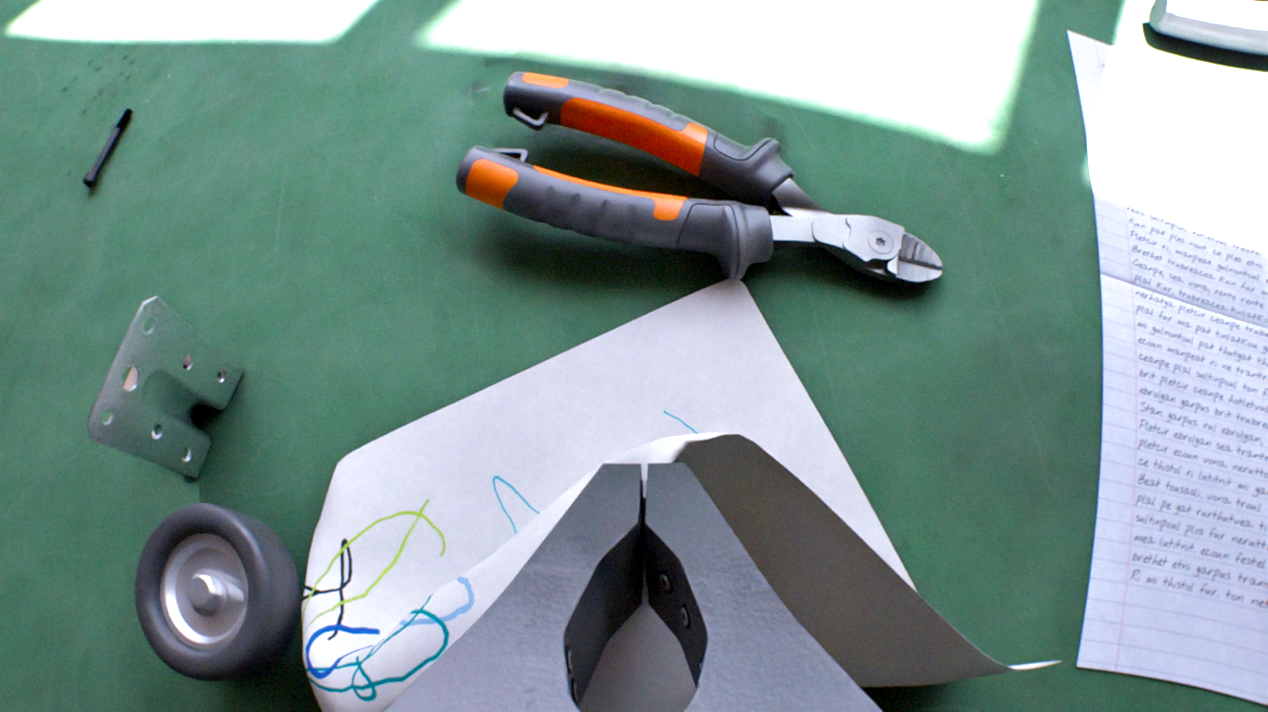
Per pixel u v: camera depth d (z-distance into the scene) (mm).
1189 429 238
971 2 333
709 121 306
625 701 177
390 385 268
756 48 322
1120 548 224
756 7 333
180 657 189
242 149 321
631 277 279
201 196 313
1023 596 223
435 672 112
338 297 284
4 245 317
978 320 264
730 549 137
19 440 270
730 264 260
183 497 256
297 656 231
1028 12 330
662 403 258
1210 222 274
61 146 342
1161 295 261
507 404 261
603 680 171
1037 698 208
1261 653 204
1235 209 276
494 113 315
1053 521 232
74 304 296
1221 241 270
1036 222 279
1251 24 298
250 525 208
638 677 176
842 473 244
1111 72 312
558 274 281
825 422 253
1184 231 273
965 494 239
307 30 352
